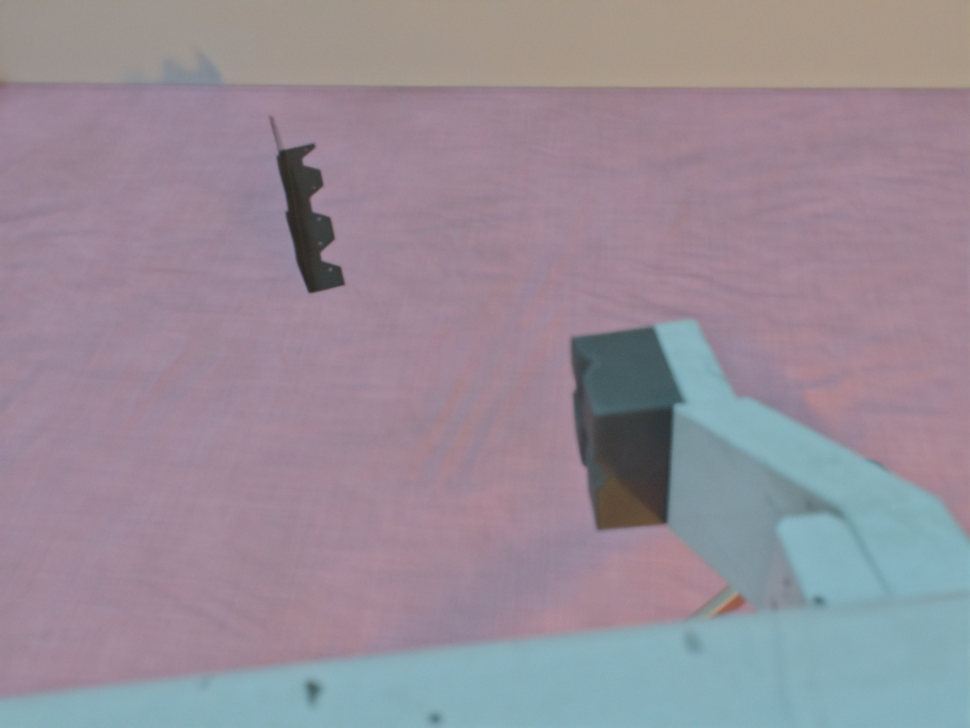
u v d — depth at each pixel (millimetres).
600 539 510
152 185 754
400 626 486
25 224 734
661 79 777
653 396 79
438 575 504
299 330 633
